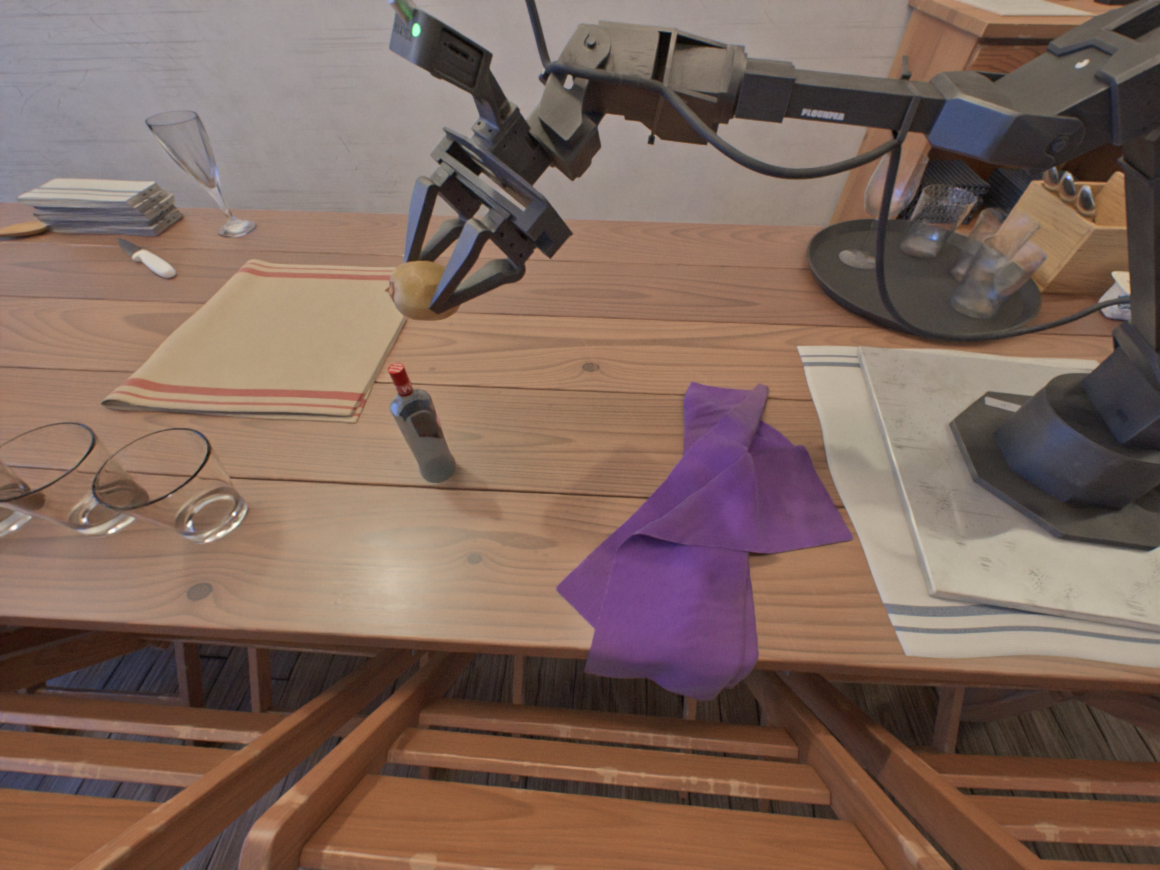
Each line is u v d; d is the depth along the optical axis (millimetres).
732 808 933
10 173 1934
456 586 447
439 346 677
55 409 593
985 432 546
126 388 592
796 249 860
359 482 524
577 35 322
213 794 362
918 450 540
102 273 797
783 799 414
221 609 431
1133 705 620
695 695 426
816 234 852
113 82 1667
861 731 512
